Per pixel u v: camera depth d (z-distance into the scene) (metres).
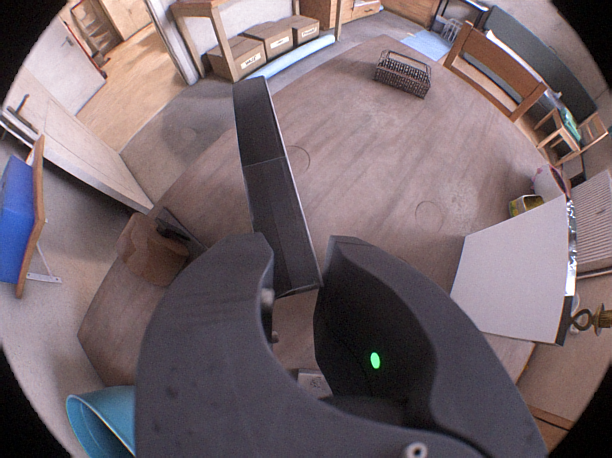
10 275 0.115
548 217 0.134
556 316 0.087
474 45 0.424
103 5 1.041
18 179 0.142
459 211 0.320
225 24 1.169
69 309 0.292
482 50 0.417
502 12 0.904
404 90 0.390
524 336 0.115
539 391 0.538
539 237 0.142
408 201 0.324
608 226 0.464
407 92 0.391
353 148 0.348
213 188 0.330
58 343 0.194
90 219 0.654
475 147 0.358
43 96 0.336
